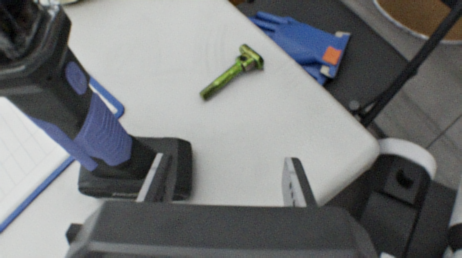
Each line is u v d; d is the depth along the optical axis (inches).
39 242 11.16
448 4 21.42
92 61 14.71
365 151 11.58
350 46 28.24
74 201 11.75
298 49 26.43
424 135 42.44
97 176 10.31
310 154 11.71
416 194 30.89
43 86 5.91
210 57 14.07
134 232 4.48
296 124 12.28
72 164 12.44
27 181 12.09
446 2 21.48
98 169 9.74
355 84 26.46
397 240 29.93
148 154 10.55
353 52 27.92
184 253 4.27
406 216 30.82
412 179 30.09
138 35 15.11
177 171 10.85
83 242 4.41
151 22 15.41
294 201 6.15
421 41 49.47
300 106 12.60
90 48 15.10
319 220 4.77
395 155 32.88
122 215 4.76
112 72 14.27
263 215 4.85
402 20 49.56
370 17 52.52
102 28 15.62
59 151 12.54
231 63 13.82
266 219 4.78
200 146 12.26
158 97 13.42
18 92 6.03
